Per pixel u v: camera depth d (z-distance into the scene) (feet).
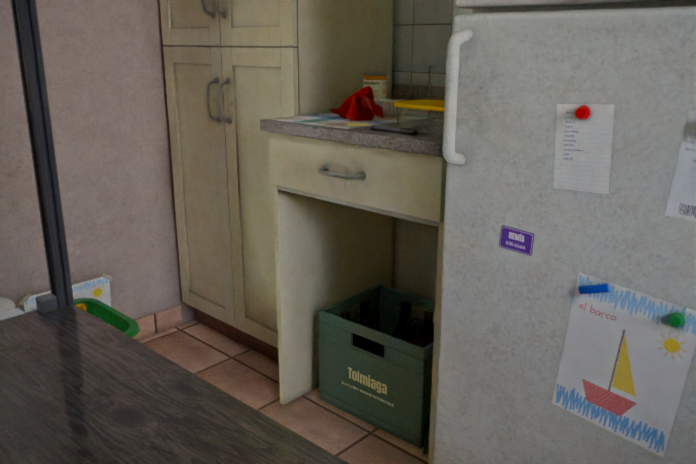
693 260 3.300
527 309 4.039
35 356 2.219
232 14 6.481
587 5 3.628
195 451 1.708
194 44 6.990
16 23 2.323
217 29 6.657
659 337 3.499
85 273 7.354
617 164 3.467
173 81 7.420
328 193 5.392
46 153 2.465
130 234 7.679
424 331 6.816
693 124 3.168
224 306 7.699
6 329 2.426
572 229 3.722
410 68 6.908
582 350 3.833
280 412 6.460
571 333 3.860
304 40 6.014
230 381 7.046
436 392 4.726
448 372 4.597
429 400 5.832
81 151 7.042
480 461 4.561
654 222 3.395
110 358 2.207
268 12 6.107
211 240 7.600
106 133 7.212
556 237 3.802
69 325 2.462
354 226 6.862
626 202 3.475
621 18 3.301
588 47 3.446
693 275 3.314
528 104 3.752
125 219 7.592
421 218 4.836
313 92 6.228
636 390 3.651
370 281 7.255
